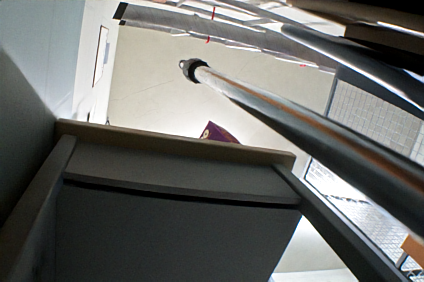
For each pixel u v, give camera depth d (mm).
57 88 464
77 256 413
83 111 856
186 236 401
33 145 371
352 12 263
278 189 406
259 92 180
